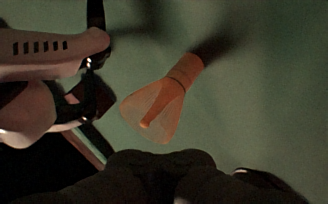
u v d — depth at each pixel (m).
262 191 0.070
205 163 0.086
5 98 0.207
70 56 0.196
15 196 4.979
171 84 0.289
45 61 0.189
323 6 0.197
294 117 0.300
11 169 5.621
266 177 0.435
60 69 0.202
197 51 0.306
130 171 0.080
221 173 0.081
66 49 0.198
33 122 0.232
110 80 0.487
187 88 0.298
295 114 0.295
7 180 5.402
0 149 5.684
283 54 0.247
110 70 0.458
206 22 0.268
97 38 0.210
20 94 0.219
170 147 0.570
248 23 0.242
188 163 0.085
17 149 6.085
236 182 0.075
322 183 0.365
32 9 0.448
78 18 0.391
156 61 0.364
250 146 0.394
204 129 0.432
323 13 0.201
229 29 0.259
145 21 0.316
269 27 0.234
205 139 0.456
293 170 0.380
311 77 0.248
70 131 0.787
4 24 0.565
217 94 0.345
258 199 0.066
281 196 0.068
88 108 0.341
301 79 0.256
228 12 0.245
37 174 5.115
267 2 0.218
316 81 0.249
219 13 0.251
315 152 0.325
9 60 0.181
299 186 0.403
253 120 0.344
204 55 0.304
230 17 0.248
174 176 0.080
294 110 0.292
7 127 0.214
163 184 0.084
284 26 0.226
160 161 0.087
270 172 0.419
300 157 0.348
